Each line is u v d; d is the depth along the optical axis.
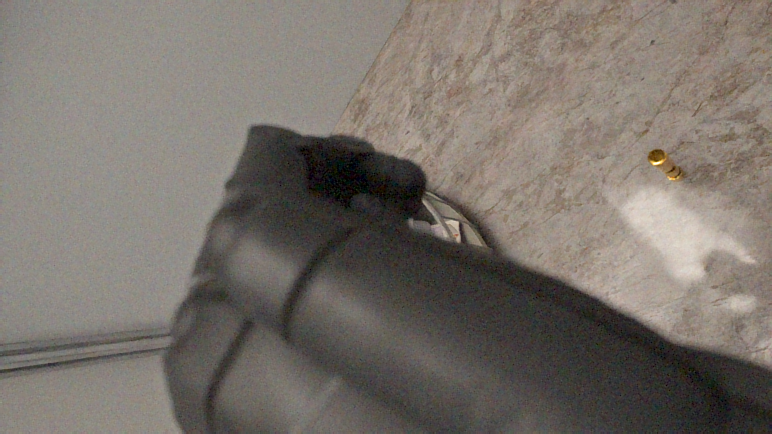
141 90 0.605
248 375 0.052
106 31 0.539
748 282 0.442
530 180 0.589
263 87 0.702
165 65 0.601
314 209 0.054
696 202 0.473
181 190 0.747
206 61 0.627
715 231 0.461
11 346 0.762
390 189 0.096
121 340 0.887
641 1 0.523
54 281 0.731
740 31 0.462
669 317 0.480
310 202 0.055
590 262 0.534
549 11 0.592
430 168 0.693
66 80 0.550
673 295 0.479
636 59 0.521
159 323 0.938
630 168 0.515
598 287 0.526
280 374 0.051
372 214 0.113
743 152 0.452
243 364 0.053
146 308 0.887
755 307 0.437
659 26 0.509
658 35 0.509
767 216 0.437
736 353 0.443
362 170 0.095
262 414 0.050
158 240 0.791
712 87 0.473
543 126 0.584
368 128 0.784
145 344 0.899
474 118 0.651
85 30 0.527
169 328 0.958
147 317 0.906
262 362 0.052
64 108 0.570
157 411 0.853
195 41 0.601
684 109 0.487
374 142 0.772
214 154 0.735
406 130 0.729
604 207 0.529
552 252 0.563
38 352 0.787
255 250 0.051
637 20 0.524
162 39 0.578
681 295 0.475
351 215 0.054
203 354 0.056
